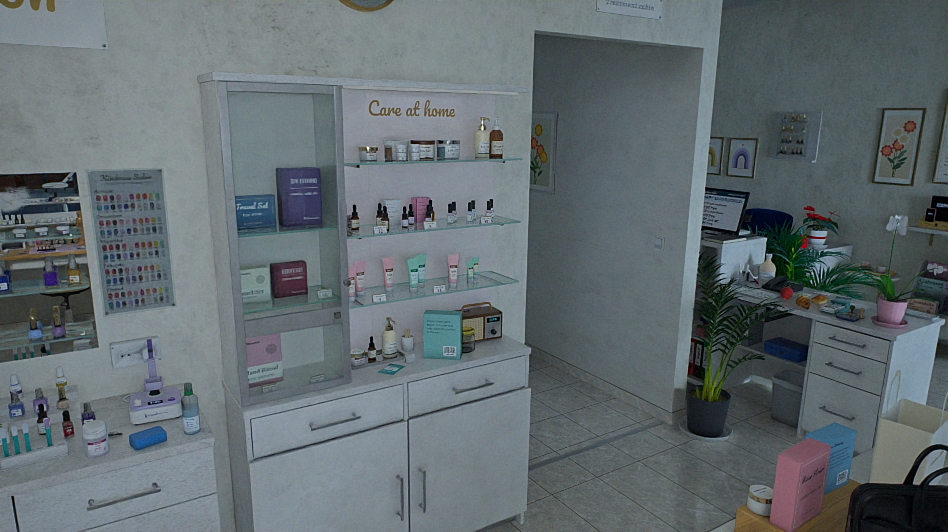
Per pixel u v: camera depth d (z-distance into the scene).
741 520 1.656
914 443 1.836
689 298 3.789
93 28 1.942
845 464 1.753
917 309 5.298
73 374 2.104
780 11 6.290
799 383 4.026
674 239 3.743
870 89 5.683
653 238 3.868
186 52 2.098
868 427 3.444
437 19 2.559
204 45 2.122
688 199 3.627
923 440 1.818
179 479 1.904
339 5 2.337
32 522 1.713
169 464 1.880
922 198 5.437
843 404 3.544
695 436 3.728
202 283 2.269
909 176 5.490
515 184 2.930
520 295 3.077
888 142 5.598
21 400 1.991
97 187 2.033
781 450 3.636
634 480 3.314
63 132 1.959
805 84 6.165
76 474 1.729
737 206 4.325
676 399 3.915
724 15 6.807
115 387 2.181
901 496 1.406
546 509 3.059
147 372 2.227
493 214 2.751
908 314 3.619
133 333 2.178
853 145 5.858
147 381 2.064
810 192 6.243
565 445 3.660
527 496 3.162
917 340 3.438
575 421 3.952
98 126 2.005
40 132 1.928
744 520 1.648
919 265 5.514
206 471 1.944
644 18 3.158
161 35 2.050
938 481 1.958
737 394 4.373
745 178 6.817
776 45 6.364
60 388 1.997
